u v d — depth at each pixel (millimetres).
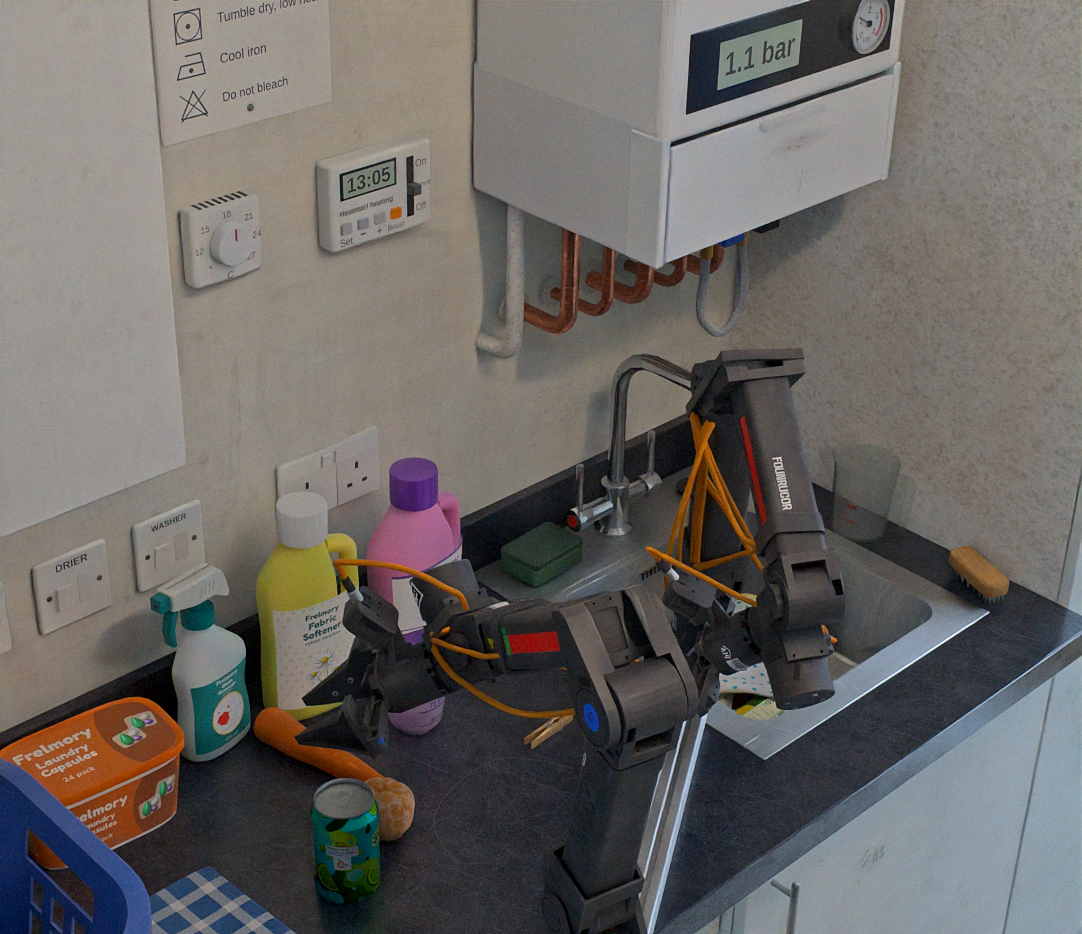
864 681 2209
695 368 1987
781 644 1891
